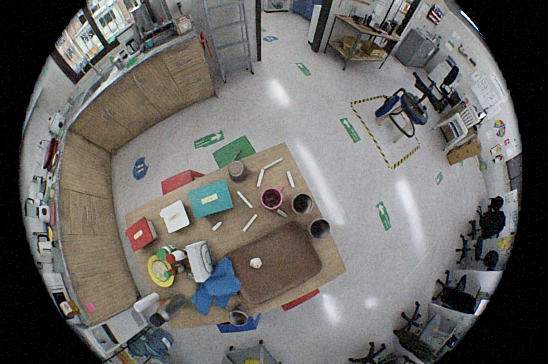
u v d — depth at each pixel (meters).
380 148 1.602
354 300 1.123
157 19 0.651
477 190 1.534
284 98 1.727
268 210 0.654
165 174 1.427
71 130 0.683
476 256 0.690
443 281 1.058
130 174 1.406
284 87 1.782
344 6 1.216
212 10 0.877
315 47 1.989
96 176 1.048
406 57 2.161
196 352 0.852
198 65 1.162
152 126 1.578
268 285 0.559
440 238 1.279
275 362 0.779
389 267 1.215
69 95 0.587
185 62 1.057
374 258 1.253
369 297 1.123
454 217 1.363
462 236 1.194
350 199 1.423
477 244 0.755
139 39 0.696
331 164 1.515
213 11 0.972
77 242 0.539
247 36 1.310
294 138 1.578
